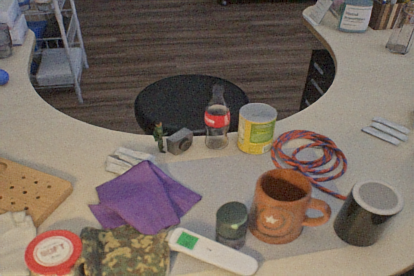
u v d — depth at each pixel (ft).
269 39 9.437
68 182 2.660
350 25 4.517
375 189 2.266
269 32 9.720
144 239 2.376
